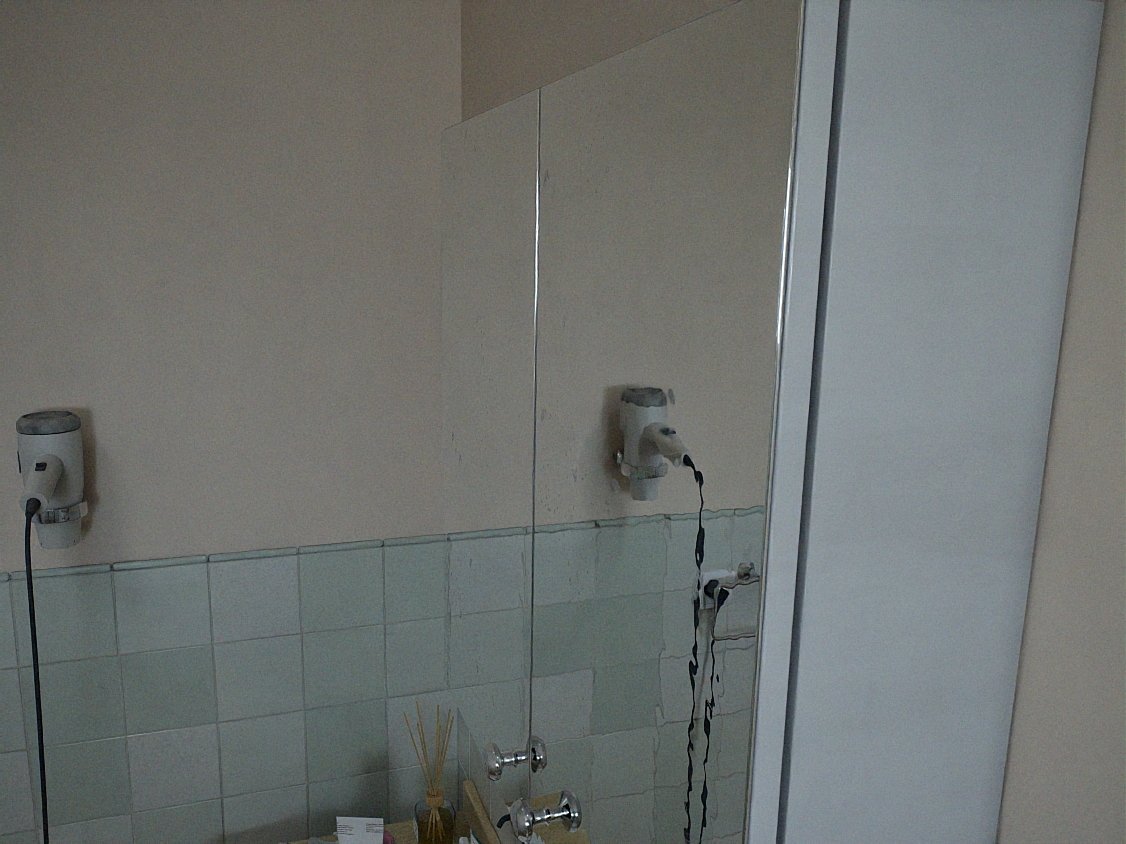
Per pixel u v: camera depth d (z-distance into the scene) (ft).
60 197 4.698
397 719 5.834
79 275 4.796
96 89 4.655
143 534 5.154
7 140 4.576
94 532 5.069
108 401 4.961
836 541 1.471
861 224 1.369
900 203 1.384
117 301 4.878
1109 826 1.508
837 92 1.331
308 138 5.021
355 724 5.749
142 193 4.815
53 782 5.229
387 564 5.610
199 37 4.756
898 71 1.338
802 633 1.487
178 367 5.040
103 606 5.125
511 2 4.278
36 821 5.246
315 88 4.982
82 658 5.145
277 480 5.333
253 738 5.556
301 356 5.238
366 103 5.081
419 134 5.204
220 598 5.325
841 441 1.436
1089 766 1.538
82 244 4.772
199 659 5.356
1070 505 1.547
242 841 5.663
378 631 5.676
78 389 4.902
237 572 5.326
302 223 5.098
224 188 4.936
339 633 5.598
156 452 5.090
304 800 5.741
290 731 5.622
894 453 1.473
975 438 1.521
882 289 1.404
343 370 5.330
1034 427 1.557
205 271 4.987
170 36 4.713
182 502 5.187
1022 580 1.619
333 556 5.490
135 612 5.186
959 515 1.543
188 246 4.936
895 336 1.429
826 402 1.412
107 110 4.689
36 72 4.558
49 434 4.520
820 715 1.532
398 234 5.277
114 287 4.860
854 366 1.416
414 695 5.840
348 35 4.983
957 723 1.637
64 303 4.800
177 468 5.143
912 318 1.433
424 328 5.433
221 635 5.369
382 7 5.010
